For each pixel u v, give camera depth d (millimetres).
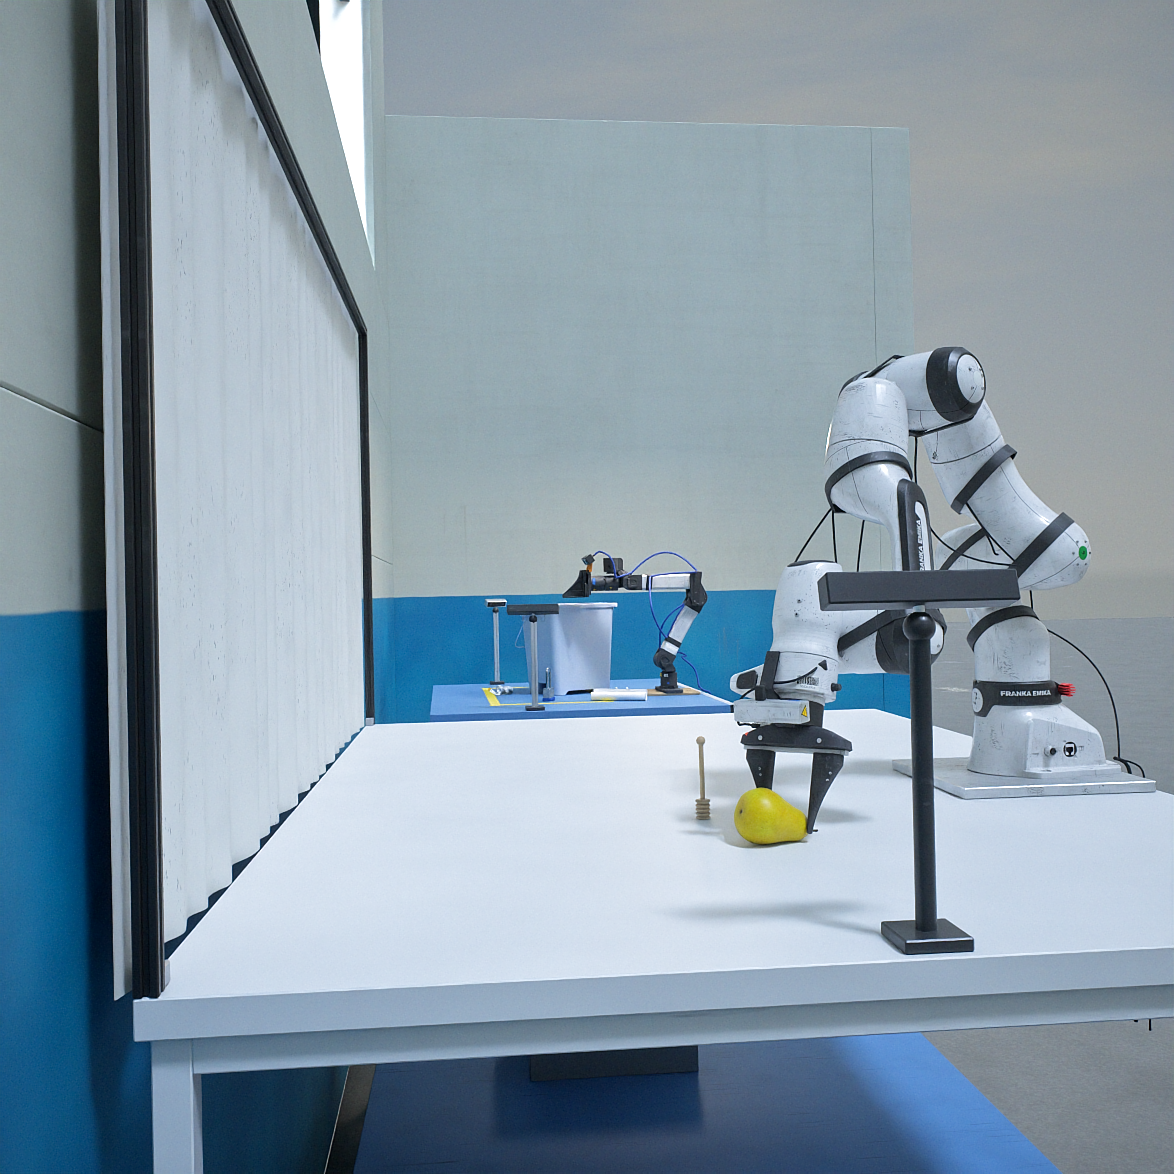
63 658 886
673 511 5664
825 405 5754
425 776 1965
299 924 1090
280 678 1665
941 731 2424
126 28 904
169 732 1055
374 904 1155
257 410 1498
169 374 1071
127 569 896
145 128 913
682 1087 2273
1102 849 1327
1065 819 1499
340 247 3183
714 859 1318
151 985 895
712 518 5685
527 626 4407
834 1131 2076
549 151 5615
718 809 1616
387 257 5525
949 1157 1973
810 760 2056
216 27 1302
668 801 1686
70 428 913
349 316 2659
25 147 828
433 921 1091
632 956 974
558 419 5607
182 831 1075
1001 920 1056
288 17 2224
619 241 5648
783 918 1077
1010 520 1722
